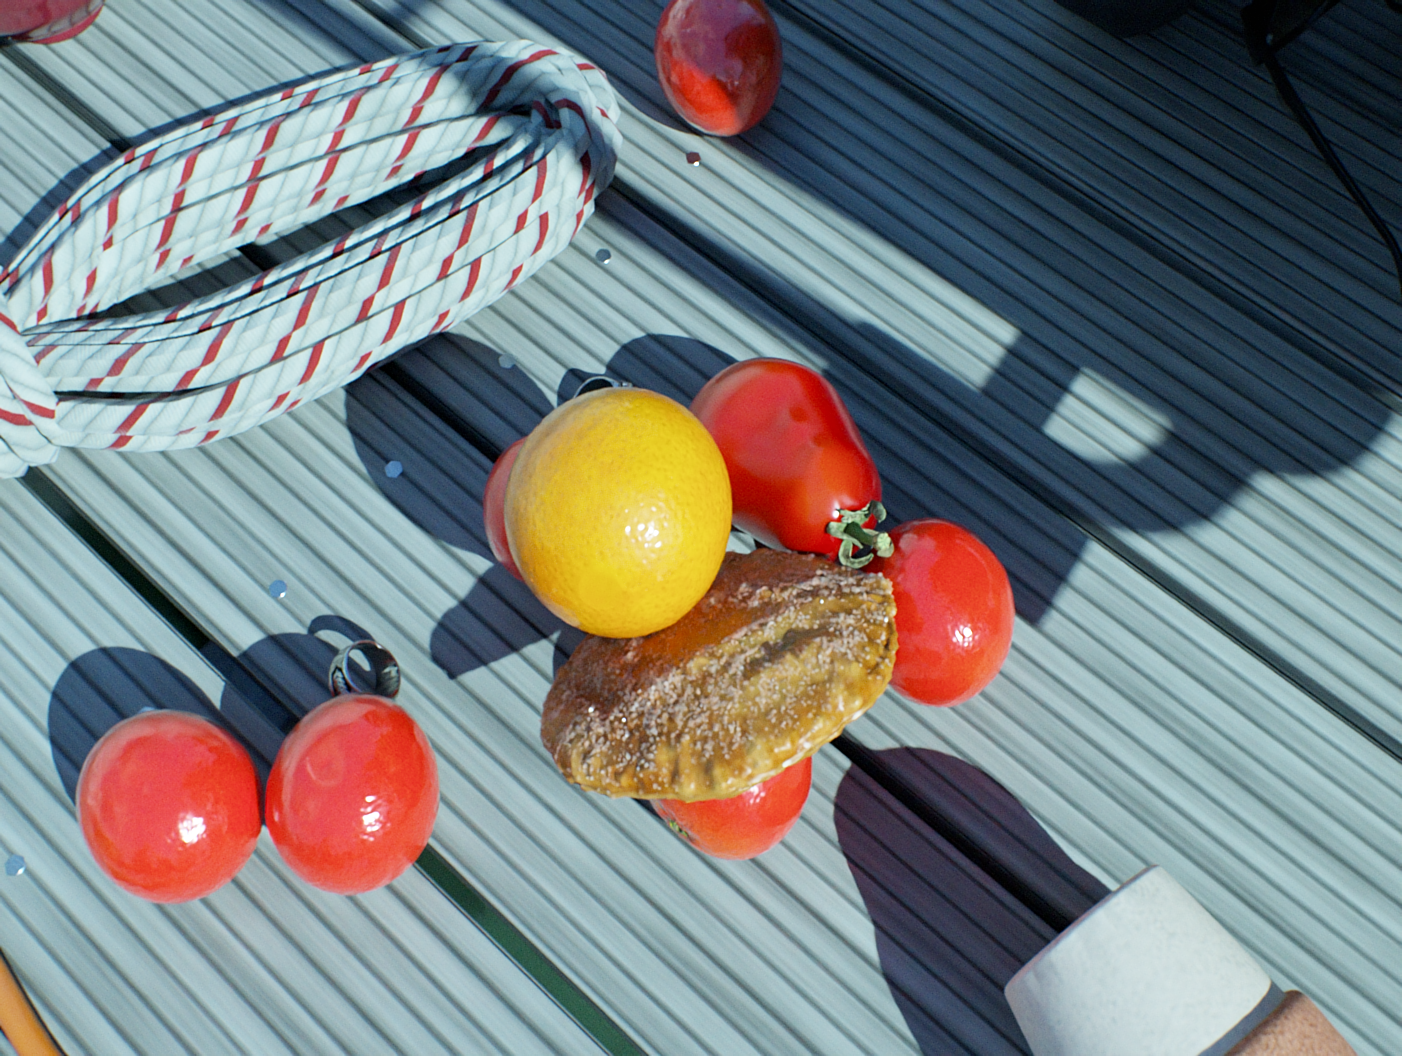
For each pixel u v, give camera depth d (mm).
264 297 504
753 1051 438
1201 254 568
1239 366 546
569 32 622
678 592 404
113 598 504
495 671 493
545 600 412
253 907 457
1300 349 549
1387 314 555
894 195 582
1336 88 613
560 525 394
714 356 548
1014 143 594
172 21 625
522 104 572
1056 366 546
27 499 522
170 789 419
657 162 590
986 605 446
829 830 468
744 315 556
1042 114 600
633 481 392
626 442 396
